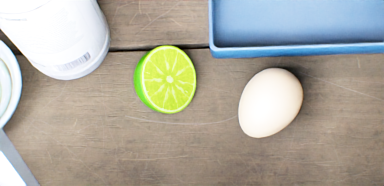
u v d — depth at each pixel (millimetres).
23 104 586
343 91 570
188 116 573
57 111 582
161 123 573
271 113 529
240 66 582
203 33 592
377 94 567
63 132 577
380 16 581
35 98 587
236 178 557
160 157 566
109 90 584
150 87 544
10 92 575
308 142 561
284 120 535
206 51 587
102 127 576
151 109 577
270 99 528
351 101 567
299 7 588
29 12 450
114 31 598
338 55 578
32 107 585
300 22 585
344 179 551
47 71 568
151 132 572
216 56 577
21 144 577
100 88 585
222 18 591
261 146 563
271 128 536
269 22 587
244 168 559
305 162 557
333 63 577
